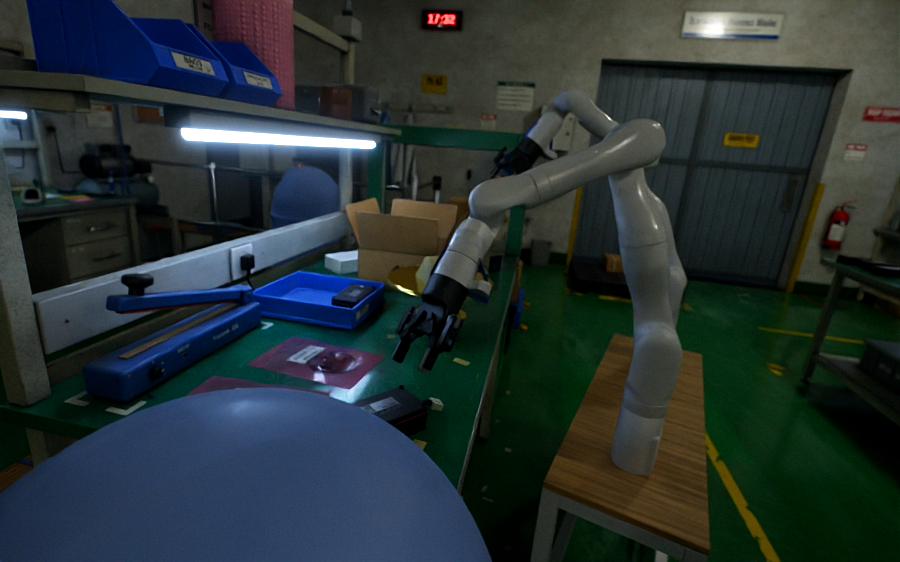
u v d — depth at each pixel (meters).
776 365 3.064
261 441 0.297
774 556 1.534
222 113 0.810
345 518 0.270
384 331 1.131
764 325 3.851
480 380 0.929
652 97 5.032
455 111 5.234
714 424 2.297
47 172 2.906
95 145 2.982
